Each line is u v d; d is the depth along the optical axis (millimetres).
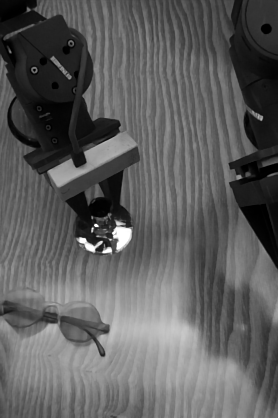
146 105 753
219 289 628
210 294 625
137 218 672
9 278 636
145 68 785
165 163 709
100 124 581
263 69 372
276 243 427
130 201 683
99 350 592
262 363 588
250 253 649
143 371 585
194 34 816
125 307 619
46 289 629
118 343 599
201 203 681
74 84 470
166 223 668
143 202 682
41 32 451
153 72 781
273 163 401
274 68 361
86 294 626
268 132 420
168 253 649
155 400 571
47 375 583
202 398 572
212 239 658
